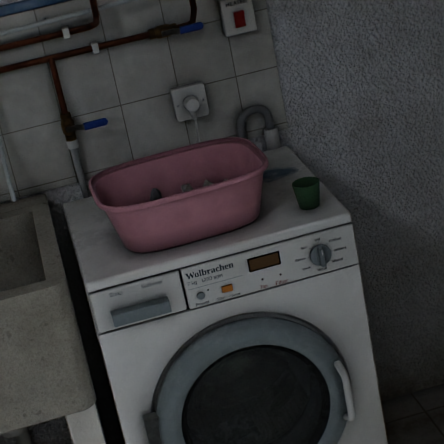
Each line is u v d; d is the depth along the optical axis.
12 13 2.820
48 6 2.835
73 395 2.540
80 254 2.647
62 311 2.466
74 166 2.987
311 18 2.999
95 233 2.747
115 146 2.992
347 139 3.136
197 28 2.870
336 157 3.147
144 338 2.571
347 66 3.065
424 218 3.269
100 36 2.886
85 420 2.610
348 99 3.098
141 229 2.534
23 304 2.439
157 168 2.778
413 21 3.062
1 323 2.444
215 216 2.560
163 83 2.962
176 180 2.792
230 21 2.913
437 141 3.196
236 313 2.599
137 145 3.003
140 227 2.531
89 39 2.883
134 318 2.513
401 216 3.252
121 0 2.812
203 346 2.567
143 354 2.584
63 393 2.533
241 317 2.614
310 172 2.842
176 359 2.616
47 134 2.943
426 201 3.252
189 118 2.980
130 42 2.908
